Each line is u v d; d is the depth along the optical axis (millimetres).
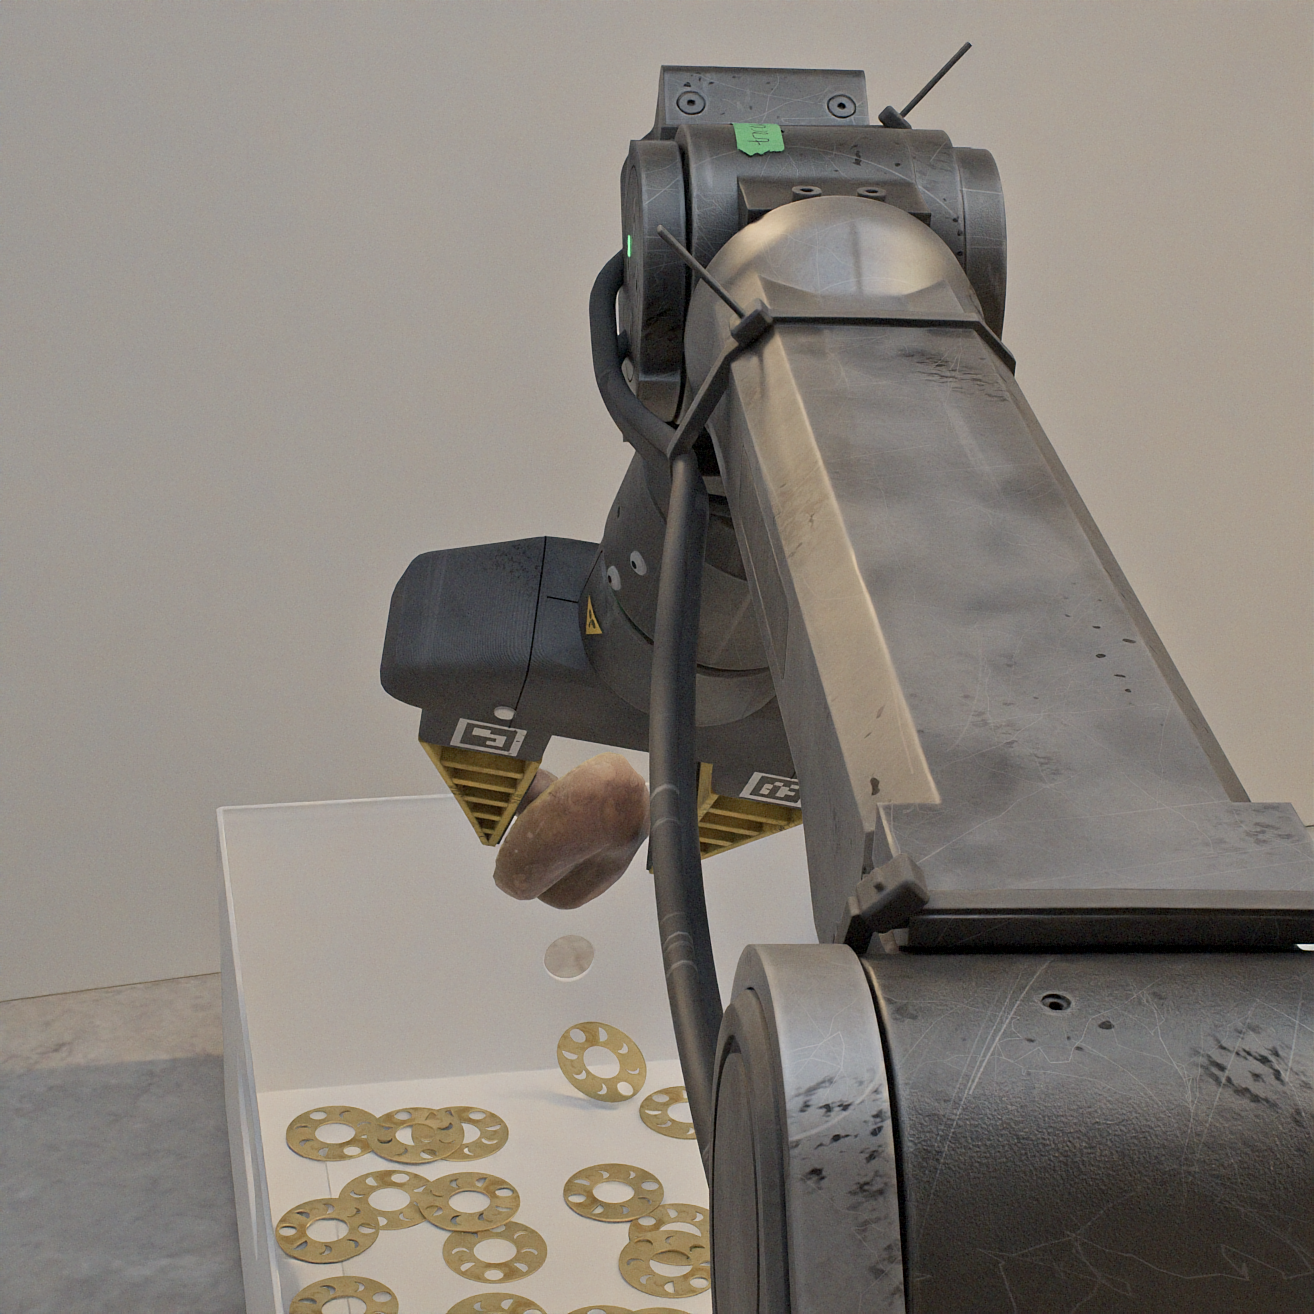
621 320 533
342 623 982
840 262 447
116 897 993
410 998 933
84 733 963
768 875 945
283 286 924
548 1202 877
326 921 914
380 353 946
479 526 986
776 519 373
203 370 926
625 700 633
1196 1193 243
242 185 905
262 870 901
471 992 938
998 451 382
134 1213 868
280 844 899
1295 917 271
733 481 425
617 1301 827
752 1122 254
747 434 407
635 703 622
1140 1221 242
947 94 984
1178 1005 257
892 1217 238
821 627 339
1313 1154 245
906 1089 246
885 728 308
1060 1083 247
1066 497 369
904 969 262
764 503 386
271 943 913
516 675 628
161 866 995
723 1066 281
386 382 951
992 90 990
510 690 634
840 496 364
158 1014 990
